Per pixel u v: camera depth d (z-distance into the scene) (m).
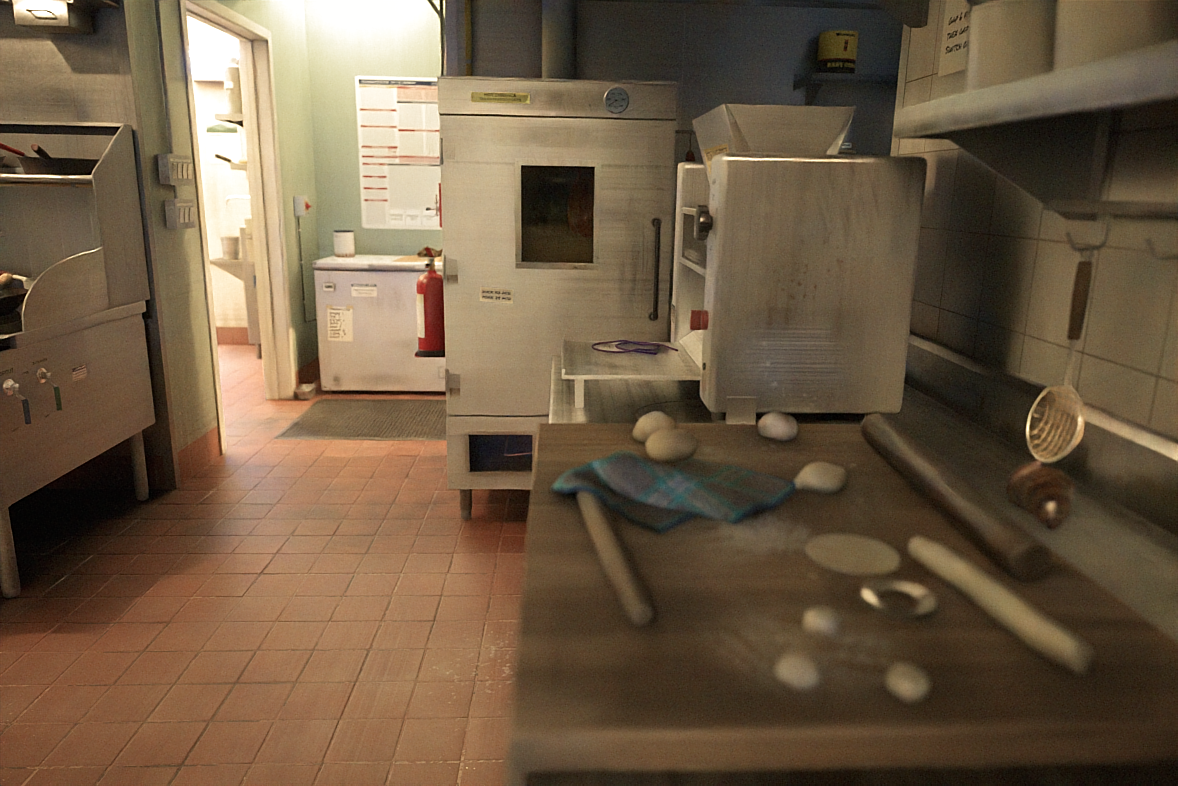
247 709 2.038
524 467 3.358
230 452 3.979
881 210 1.289
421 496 3.461
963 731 0.549
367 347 5.051
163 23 3.345
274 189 4.690
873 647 0.645
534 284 2.965
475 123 2.825
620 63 3.521
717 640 0.651
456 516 3.259
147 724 1.974
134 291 3.153
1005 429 1.312
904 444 1.038
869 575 0.768
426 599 2.598
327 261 4.922
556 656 0.624
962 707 0.572
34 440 2.591
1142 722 0.559
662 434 1.077
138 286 3.183
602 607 0.699
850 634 0.664
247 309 5.985
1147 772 0.554
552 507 0.917
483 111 2.817
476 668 2.231
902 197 1.286
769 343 1.331
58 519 3.159
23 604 2.521
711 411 1.449
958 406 1.464
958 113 0.991
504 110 2.819
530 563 0.779
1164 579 0.838
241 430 4.338
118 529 3.074
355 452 4.021
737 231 1.286
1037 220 1.287
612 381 1.662
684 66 3.536
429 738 1.943
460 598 2.609
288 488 3.524
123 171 3.067
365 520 3.201
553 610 0.693
